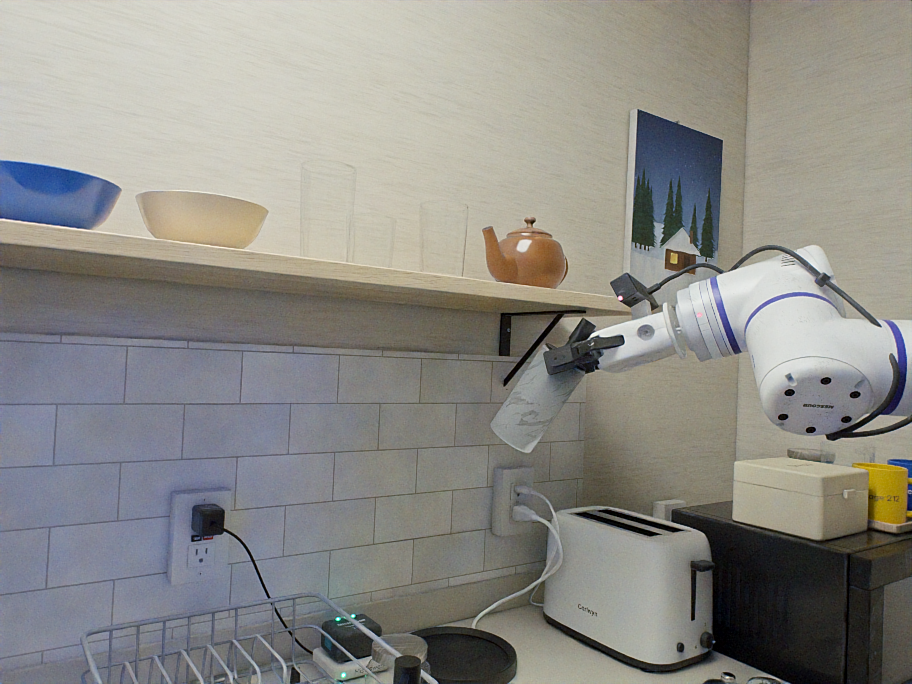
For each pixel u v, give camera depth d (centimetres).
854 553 98.6
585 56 136.5
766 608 106.8
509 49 125.3
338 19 105.8
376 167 109.6
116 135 88.0
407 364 112.3
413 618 112.3
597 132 138.6
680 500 154.2
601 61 139.2
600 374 139.2
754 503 111.2
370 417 108.5
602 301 105.1
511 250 106.8
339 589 105.5
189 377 92.6
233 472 96.1
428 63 115.2
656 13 149.0
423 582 114.2
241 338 97.3
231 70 96.4
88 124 86.1
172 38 91.9
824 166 152.3
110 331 87.6
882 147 142.6
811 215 154.1
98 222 73.3
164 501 90.9
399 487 111.5
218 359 94.9
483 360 121.3
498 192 123.9
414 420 113.1
